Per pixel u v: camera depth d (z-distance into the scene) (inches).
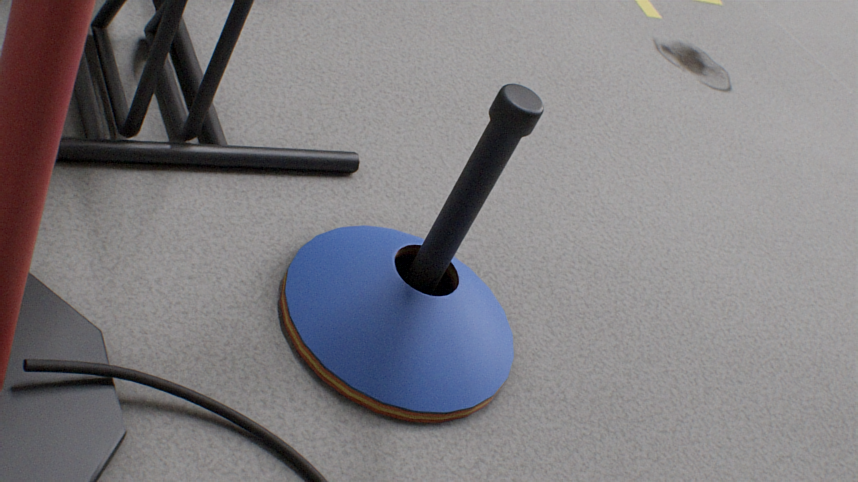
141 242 33.70
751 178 50.25
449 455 32.56
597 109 49.19
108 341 30.70
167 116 38.10
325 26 45.59
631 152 47.81
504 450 33.49
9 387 27.78
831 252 48.55
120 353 30.58
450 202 32.06
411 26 48.09
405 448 32.12
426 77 45.78
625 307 40.38
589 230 42.78
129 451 28.55
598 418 35.94
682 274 43.12
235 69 41.35
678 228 45.19
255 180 37.57
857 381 42.71
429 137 42.99
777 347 42.23
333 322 32.93
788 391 40.63
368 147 41.13
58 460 26.92
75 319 30.06
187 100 39.09
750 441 37.93
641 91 51.85
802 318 44.20
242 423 30.16
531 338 37.36
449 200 32.12
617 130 48.62
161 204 35.12
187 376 30.93
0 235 23.39
